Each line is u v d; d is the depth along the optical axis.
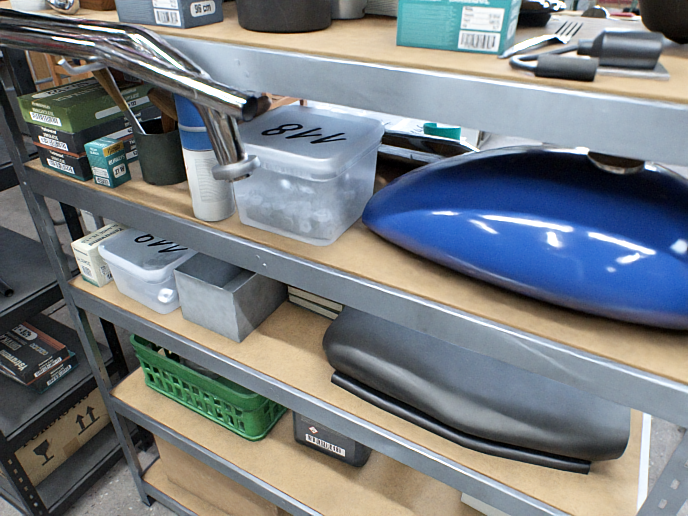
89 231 3.047
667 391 0.523
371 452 1.193
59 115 0.854
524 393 0.771
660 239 0.509
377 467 1.160
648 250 0.507
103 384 1.295
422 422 0.809
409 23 0.550
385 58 0.514
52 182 0.935
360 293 0.677
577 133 0.446
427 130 1.395
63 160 0.912
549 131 0.457
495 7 0.507
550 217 0.541
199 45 0.608
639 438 0.799
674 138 0.411
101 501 1.622
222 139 0.599
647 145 0.423
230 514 1.449
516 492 0.726
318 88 0.555
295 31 0.625
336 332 0.857
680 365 0.538
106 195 0.874
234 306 0.922
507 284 0.585
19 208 3.285
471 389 0.782
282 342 0.977
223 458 1.180
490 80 0.462
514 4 0.521
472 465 0.757
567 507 0.703
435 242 0.618
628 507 0.704
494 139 4.434
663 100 0.411
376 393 0.855
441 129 1.369
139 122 0.898
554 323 0.593
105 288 1.117
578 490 0.724
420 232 0.634
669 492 0.582
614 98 0.419
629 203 0.529
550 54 0.488
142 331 1.047
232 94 0.504
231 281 1.136
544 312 0.610
